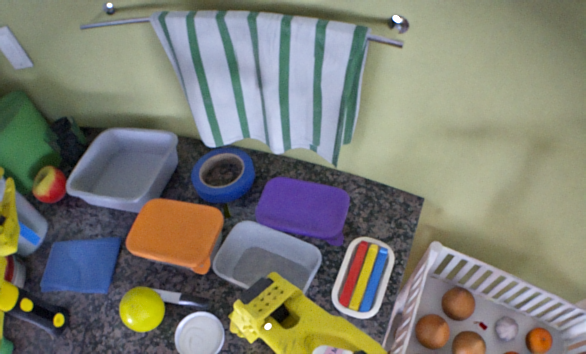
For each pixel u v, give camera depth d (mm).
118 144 585
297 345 274
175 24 301
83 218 575
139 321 470
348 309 513
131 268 550
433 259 647
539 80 282
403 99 395
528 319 726
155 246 500
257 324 297
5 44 365
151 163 594
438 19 266
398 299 890
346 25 276
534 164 402
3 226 279
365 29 274
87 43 389
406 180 552
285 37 303
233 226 563
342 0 278
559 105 298
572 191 409
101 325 530
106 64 438
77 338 526
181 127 584
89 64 439
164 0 308
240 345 521
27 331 529
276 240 557
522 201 480
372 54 342
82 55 417
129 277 546
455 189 524
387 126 453
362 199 573
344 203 560
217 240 558
